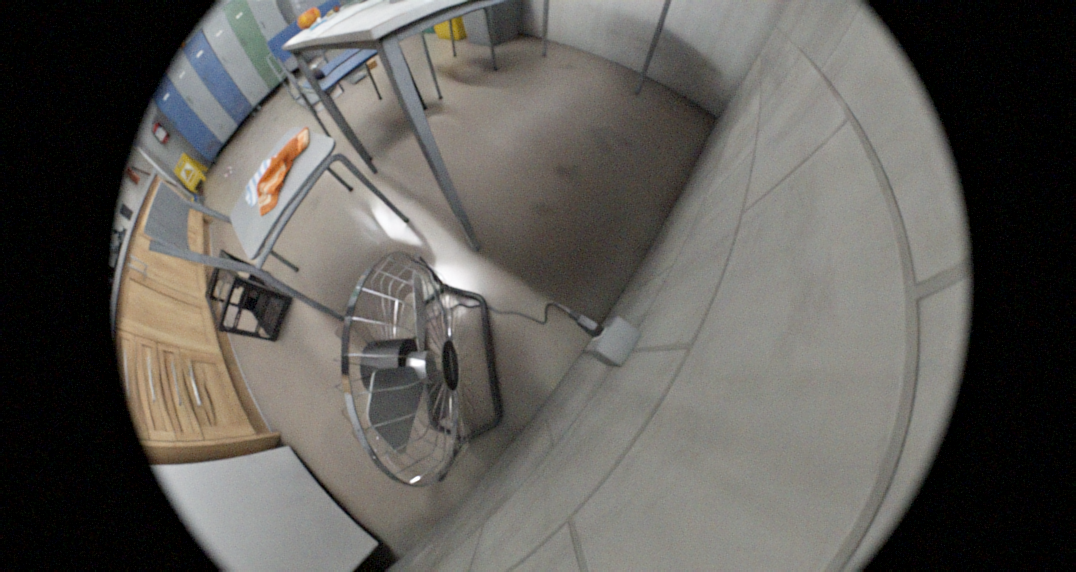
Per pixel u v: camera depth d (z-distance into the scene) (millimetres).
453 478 656
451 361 499
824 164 114
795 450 57
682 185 1004
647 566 70
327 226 896
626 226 926
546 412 611
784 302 122
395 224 901
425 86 1184
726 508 67
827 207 104
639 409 225
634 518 112
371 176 972
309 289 812
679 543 70
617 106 1147
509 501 316
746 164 327
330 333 769
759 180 249
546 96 1146
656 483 125
